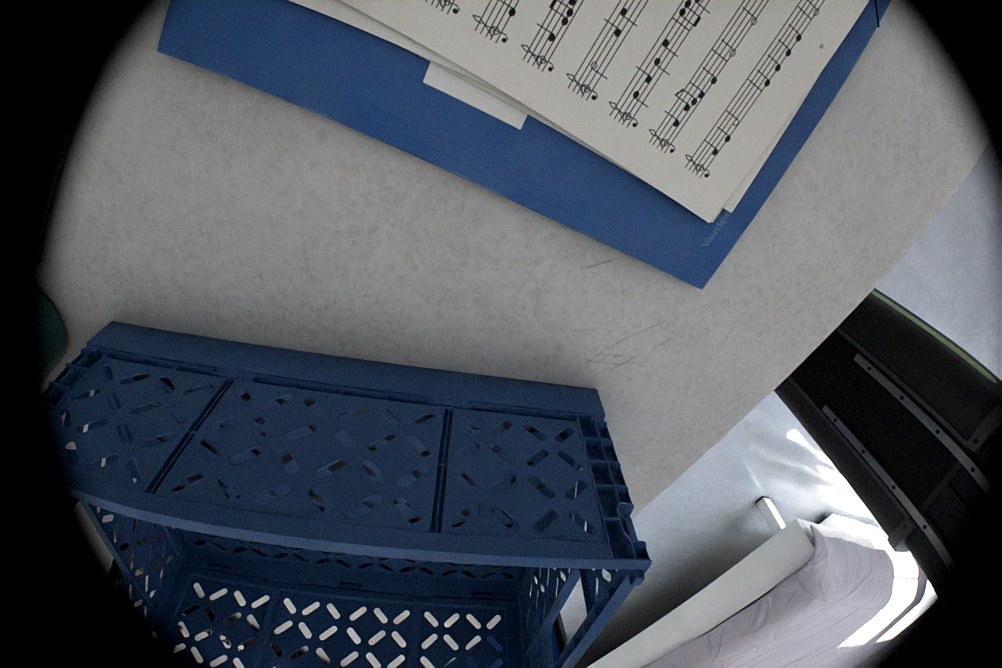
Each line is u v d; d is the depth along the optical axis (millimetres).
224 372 238
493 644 577
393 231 236
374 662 522
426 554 177
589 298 267
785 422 1586
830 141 228
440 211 233
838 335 572
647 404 316
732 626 1597
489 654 350
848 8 182
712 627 1677
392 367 276
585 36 186
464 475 339
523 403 273
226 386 230
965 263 1291
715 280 268
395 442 225
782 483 1786
